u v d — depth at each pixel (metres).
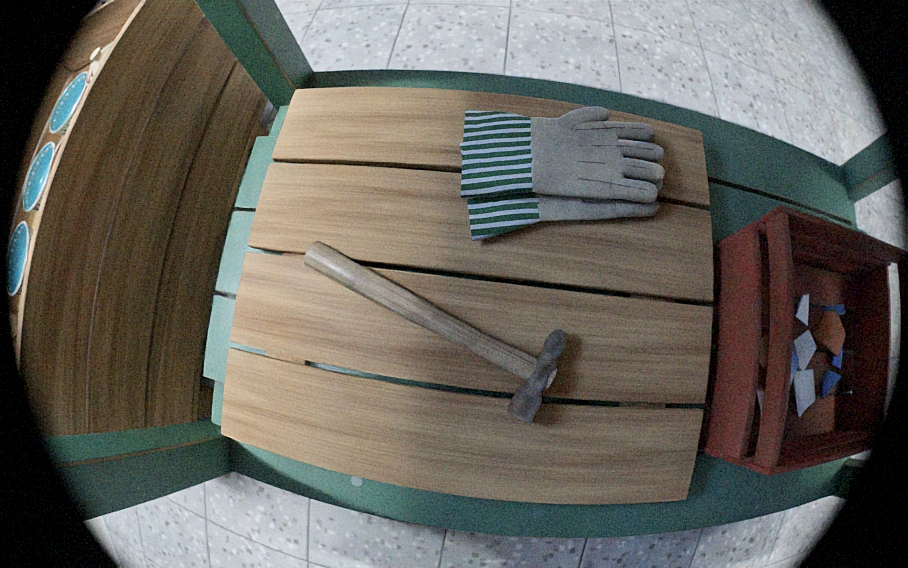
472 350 0.421
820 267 0.441
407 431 0.422
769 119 0.718
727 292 0.428
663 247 0.449
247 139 0.696
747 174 0.496
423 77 0.555
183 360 0.568
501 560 0.569
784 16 0.807
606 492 0.392
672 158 0.473
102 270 0.377
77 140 0.293
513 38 0.786
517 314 0.443
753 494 0.394
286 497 0.611
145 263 0.465
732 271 0.420
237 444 0.456
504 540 0.578
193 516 0.601
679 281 0.439
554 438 0.411
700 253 0.444
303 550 0.585
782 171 0.494
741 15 0.800
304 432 0.427
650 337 0.428
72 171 0.296
